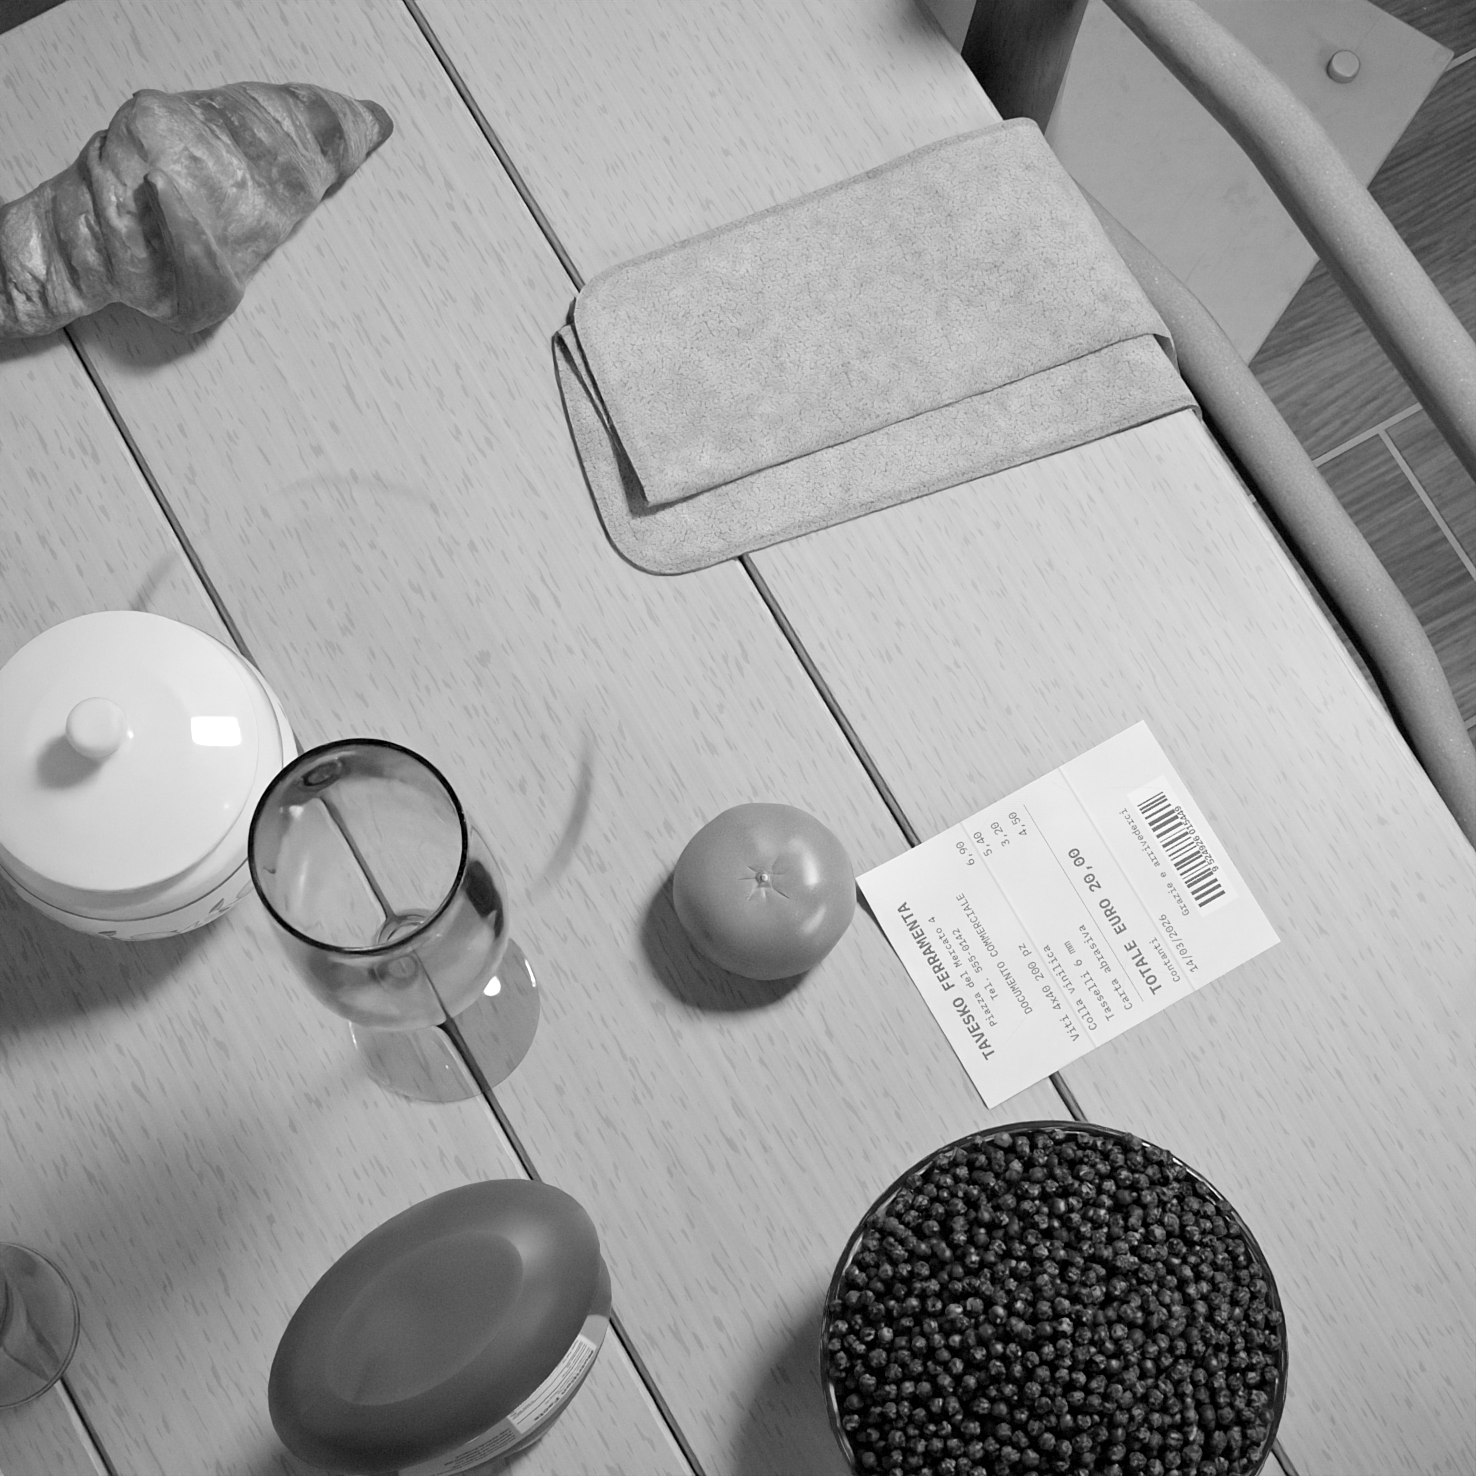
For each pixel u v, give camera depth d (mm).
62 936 946
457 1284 739
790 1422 908
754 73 1017
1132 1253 849
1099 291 988
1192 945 942
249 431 987
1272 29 1842
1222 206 1813
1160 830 951
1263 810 953
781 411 978
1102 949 942
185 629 893
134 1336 915
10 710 883
